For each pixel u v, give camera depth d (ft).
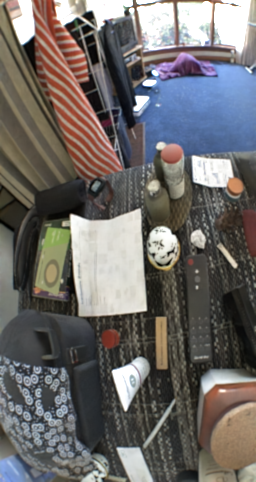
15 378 0.350
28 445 0.219
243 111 5.396
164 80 6.571
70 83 0.907
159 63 7.743
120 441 0.740
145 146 4.819
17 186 1.342
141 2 4.246
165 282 1.135
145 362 0.917
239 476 0.543
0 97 0.533
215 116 5.248
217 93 5.921
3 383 0.306
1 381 0.304
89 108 1.225
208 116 5.253
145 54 7.052
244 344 0.899
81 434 0.523
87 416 0.610
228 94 5.900
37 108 0.891
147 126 5.193
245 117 5.244
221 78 6.582
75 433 0.496
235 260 1.159
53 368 0.527
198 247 1.208
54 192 1.157
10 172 1.164
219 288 1.101
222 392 0.603
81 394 0.633
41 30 0.393
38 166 1.306
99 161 1.642
